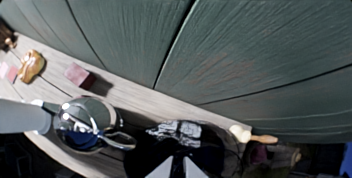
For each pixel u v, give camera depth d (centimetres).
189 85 19.7
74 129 11.8
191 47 10.2
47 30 12.2
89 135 13.1
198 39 8.8
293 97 10.5
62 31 12.1
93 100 16.8
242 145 34.0
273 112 17.7
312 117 12.0
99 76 27.4
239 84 13.4
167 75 18.7
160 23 8.2
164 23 8.1
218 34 7.5
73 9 6.9
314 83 6.4
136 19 8.2
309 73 5.9
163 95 31.1
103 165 21.4
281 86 10.1
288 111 14.6
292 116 15.7
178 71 16.0
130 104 28.1
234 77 12.4
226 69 11.6
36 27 10.8
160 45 11.4
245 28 5.9
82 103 14.6
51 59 23.1
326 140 20.9
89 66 27.1
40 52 21.5
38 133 16.0
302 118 14.3
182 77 17.5
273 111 17.3
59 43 18.3
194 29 7.8
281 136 41.2
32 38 19.4
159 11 6.9
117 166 22.5
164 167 8.4
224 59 10.1
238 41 7.4
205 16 6.3
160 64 15.7
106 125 15.9
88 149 13.1
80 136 12.2
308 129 18.2
